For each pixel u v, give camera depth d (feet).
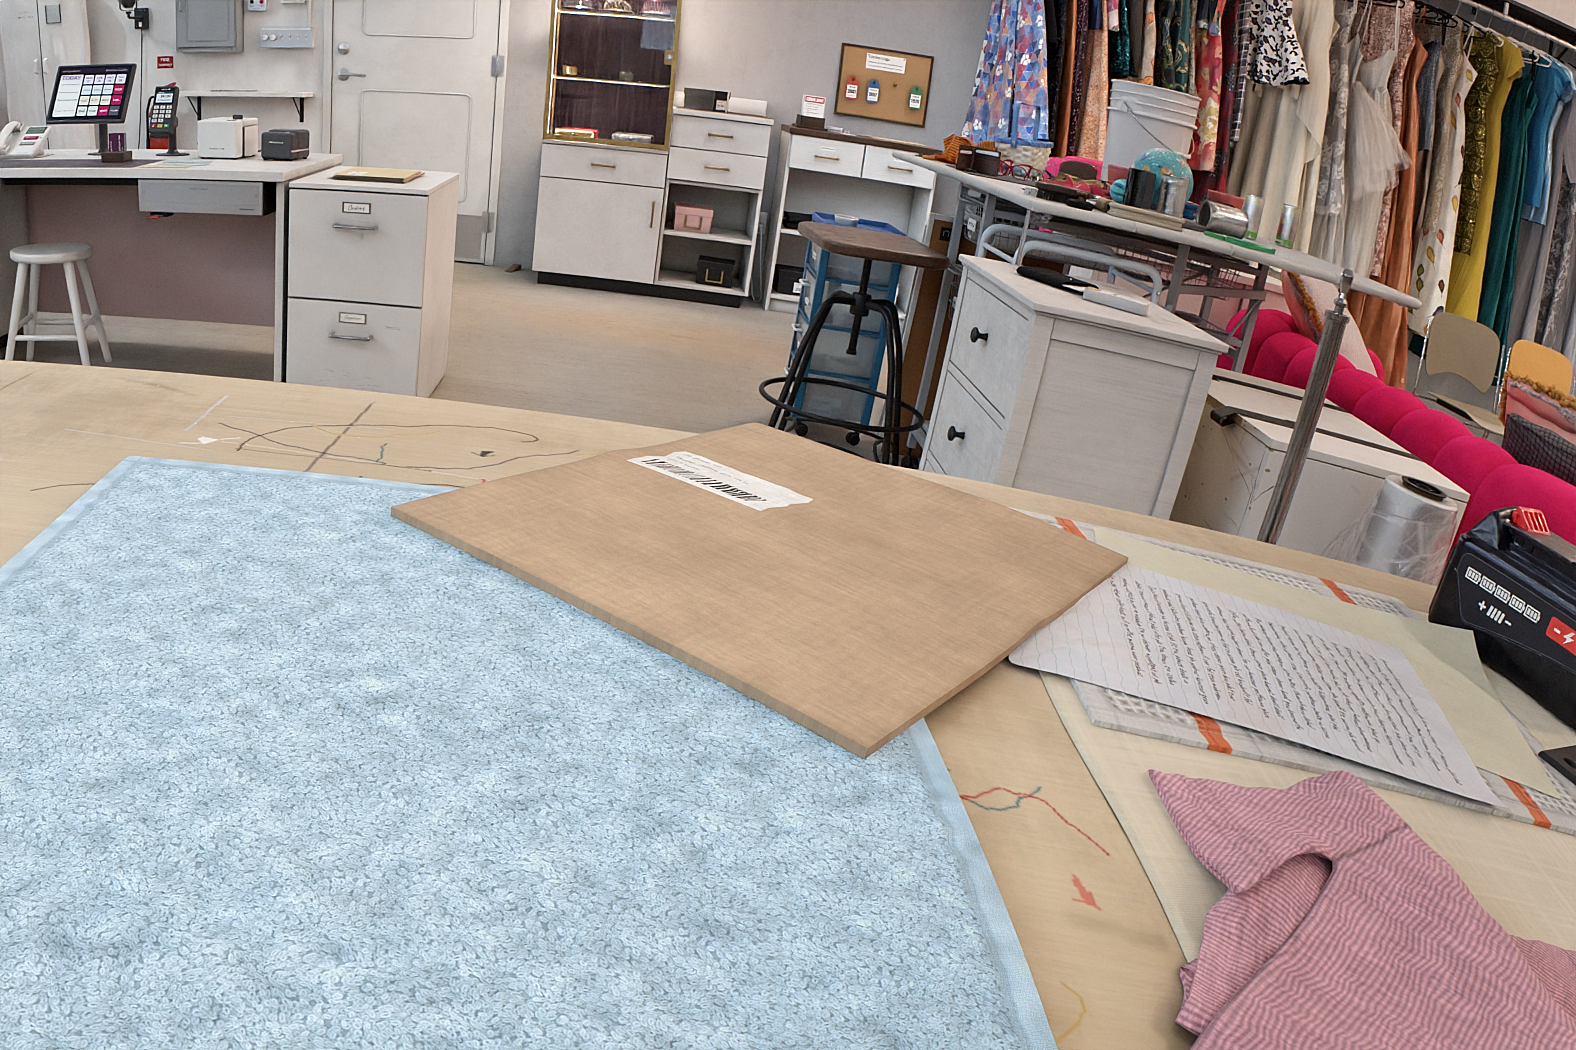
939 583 1.309
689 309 16.890
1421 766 0.953
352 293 10.904
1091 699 1.105
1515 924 0.729
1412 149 11.042
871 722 1.040
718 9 16.053
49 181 13.193
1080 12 12.791
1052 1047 0.690
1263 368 8.957
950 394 7.219
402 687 1.136
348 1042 0.743
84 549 1.438
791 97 16.309
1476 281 11.285
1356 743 1.002
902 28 15.049
